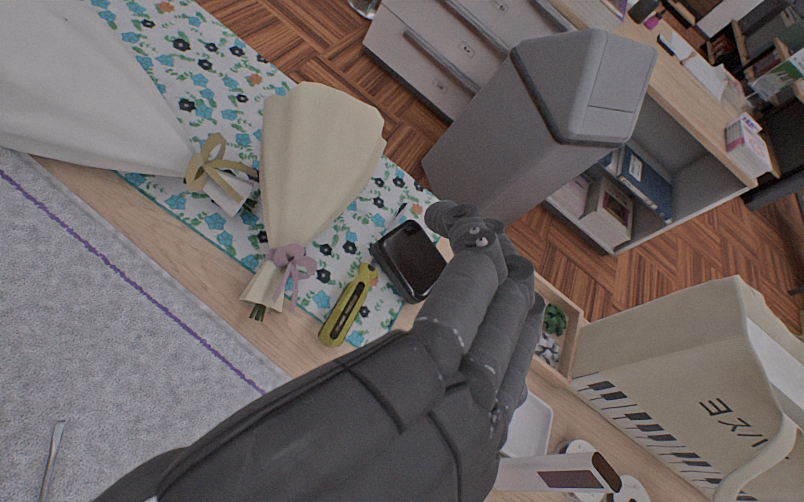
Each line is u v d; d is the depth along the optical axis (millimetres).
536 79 1279
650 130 2010
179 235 481
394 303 578
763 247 3321
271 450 68
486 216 1640
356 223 607
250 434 70
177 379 414
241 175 552
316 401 73
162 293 441
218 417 416
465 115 1548
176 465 70
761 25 4631
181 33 608
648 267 2346
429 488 80
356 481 75
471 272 93
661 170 2052
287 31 1789
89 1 559
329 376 76
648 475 663
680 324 536
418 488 78
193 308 449
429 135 1936
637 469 657
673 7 5337
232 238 508
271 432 70
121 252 440
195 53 605
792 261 3495
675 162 2061
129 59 428
